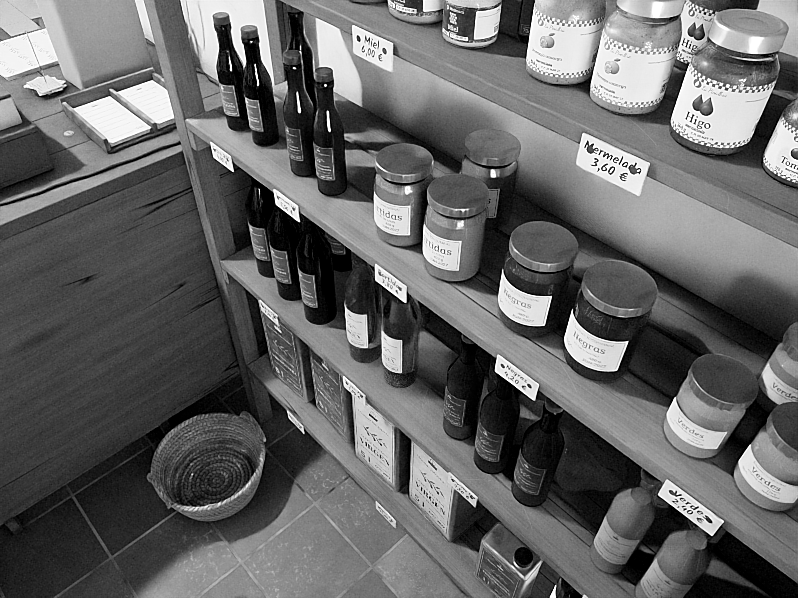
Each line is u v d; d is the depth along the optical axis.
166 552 1.765
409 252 1.019
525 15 0.700
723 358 0.724
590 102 0.631
